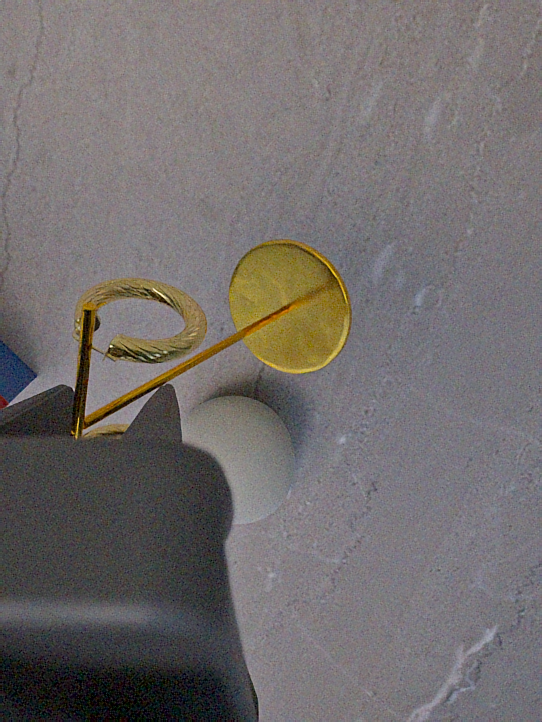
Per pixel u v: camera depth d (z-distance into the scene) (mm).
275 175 276
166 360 114
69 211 282
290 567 356
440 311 300
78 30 255
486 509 342
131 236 286
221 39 256
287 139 271
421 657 382
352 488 337
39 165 275
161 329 303
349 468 332
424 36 256
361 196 280
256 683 390
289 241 183
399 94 264
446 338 305
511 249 289
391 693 393
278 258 187
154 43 257
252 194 279
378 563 355
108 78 262
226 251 289
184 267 292
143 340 112
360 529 347
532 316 301
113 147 272
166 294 129
